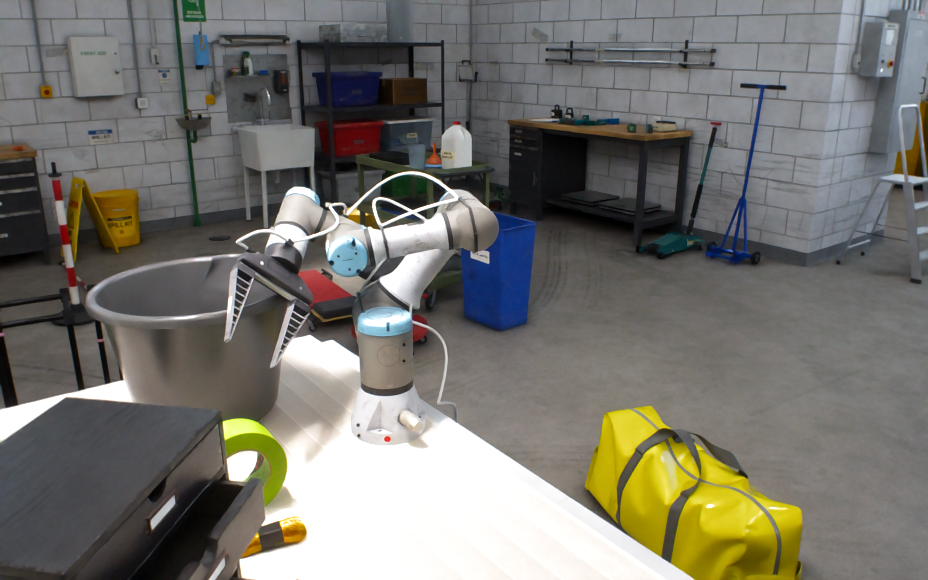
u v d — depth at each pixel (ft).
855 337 13.126
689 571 6.732
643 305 14.827
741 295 15.423
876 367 11.859
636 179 21.261
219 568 2.198
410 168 14.038
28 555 1.743
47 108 18.551
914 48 17.422
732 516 6.404
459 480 3.575
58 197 13.377
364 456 3.788
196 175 21.365
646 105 20.460
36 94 18.316
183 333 3.573
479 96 26.291
